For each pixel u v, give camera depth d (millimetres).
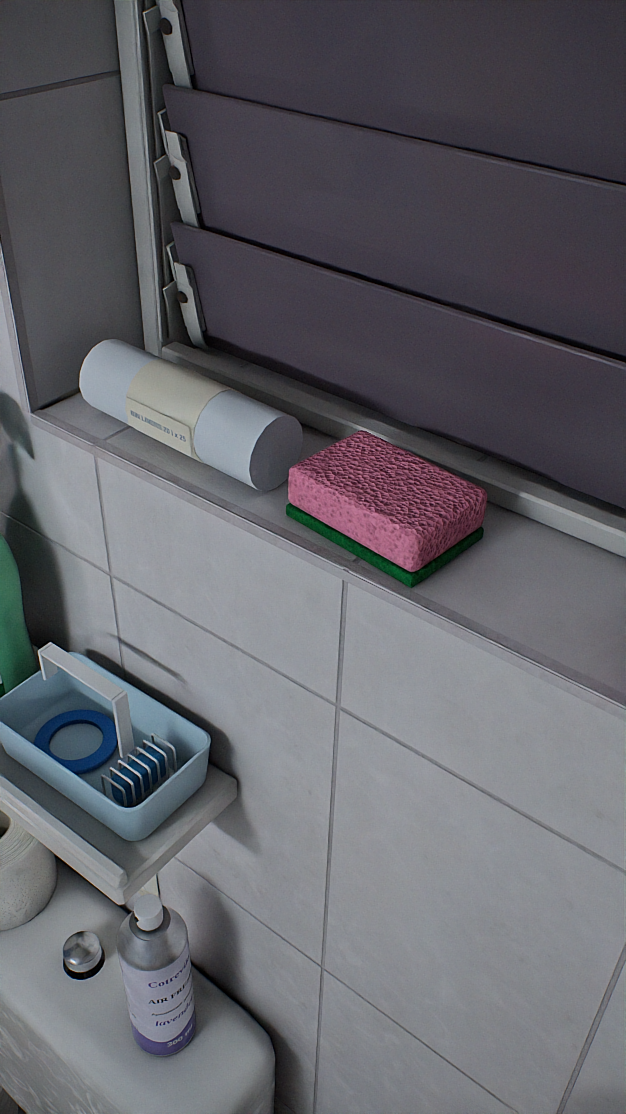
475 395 573
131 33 574
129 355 614
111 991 901
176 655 680
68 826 657
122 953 771
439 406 599
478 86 484
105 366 614
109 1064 852
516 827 538
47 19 544
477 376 562
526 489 561
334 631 555
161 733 715
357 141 529
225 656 641
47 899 966
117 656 736
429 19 477
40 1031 887
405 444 597
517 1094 677
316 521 544
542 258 504
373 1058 793
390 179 532
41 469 673
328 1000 794
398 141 512
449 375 576
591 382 513
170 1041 839
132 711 727
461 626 489
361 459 548
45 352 638
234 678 647
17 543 749
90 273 642
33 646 811
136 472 602
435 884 615
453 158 498
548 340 516
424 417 614
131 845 659
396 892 649
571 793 498
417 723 549
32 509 709
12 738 683
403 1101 797
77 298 641
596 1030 584
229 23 555
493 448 593
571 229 482
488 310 549
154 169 626
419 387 599
